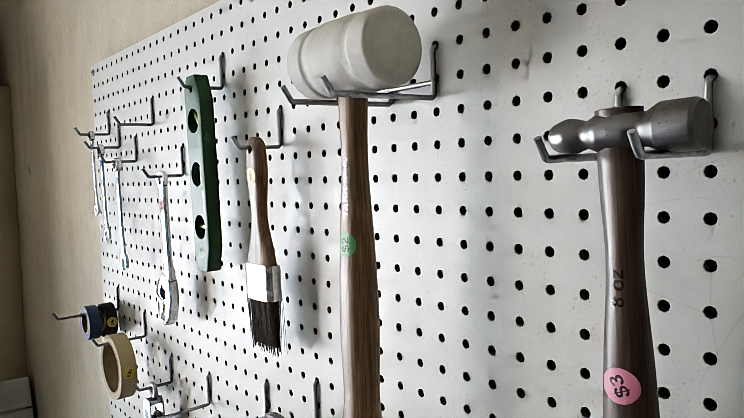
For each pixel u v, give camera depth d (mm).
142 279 1020
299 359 670
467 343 516
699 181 345
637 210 321
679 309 357
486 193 460
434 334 510
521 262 440
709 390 347
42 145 1583
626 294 325
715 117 336
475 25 459
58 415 1622
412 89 513
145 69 956
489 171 457
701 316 348
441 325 504
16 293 1862
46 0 1471
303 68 475
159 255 957
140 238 1016
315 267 636
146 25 1008
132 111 1010
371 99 554
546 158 329
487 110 455
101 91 1124
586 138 334
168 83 893
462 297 484
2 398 1761
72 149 1377
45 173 1576
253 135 716
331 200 608
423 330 520
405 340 538
